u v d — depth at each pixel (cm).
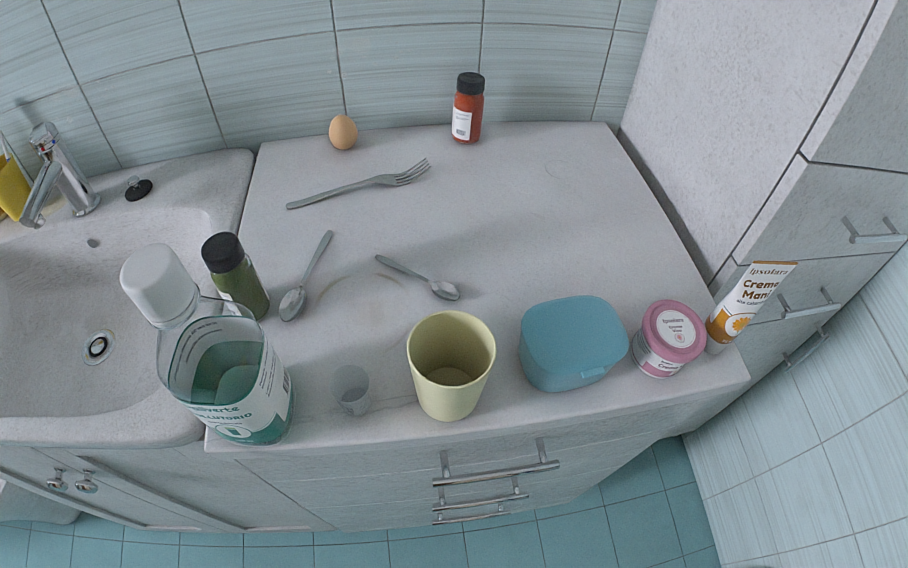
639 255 50.6
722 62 41.8
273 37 51.2
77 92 49.8
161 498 61.9
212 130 60.9
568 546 104.6
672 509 108.7
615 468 73.7
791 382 77.0
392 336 44.0
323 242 50.9
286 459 44.6
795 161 34.6
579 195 56.7
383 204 55.1
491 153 61.7
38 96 48.1
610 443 56.7
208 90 55.4
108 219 56.0
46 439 35.8
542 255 50.3
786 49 32.0
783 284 51.2
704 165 49.4
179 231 59.6
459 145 62.7
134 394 53.7
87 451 41.7
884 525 49.5
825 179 34.9
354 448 38.7
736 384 41.0
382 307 46.0
